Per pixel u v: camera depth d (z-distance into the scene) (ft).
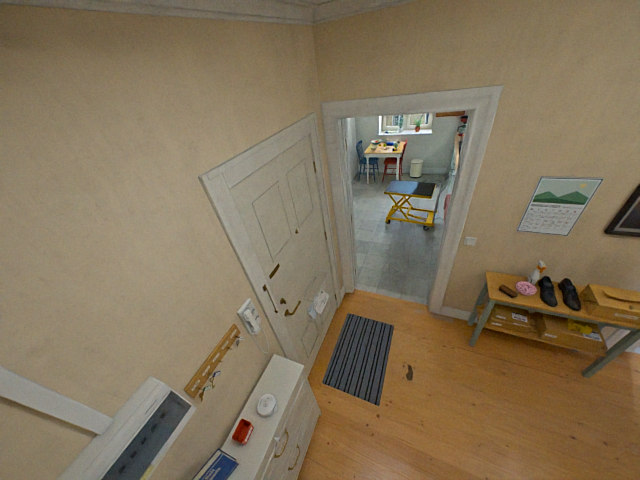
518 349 7.500
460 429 6.183
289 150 4.893
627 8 3.496
